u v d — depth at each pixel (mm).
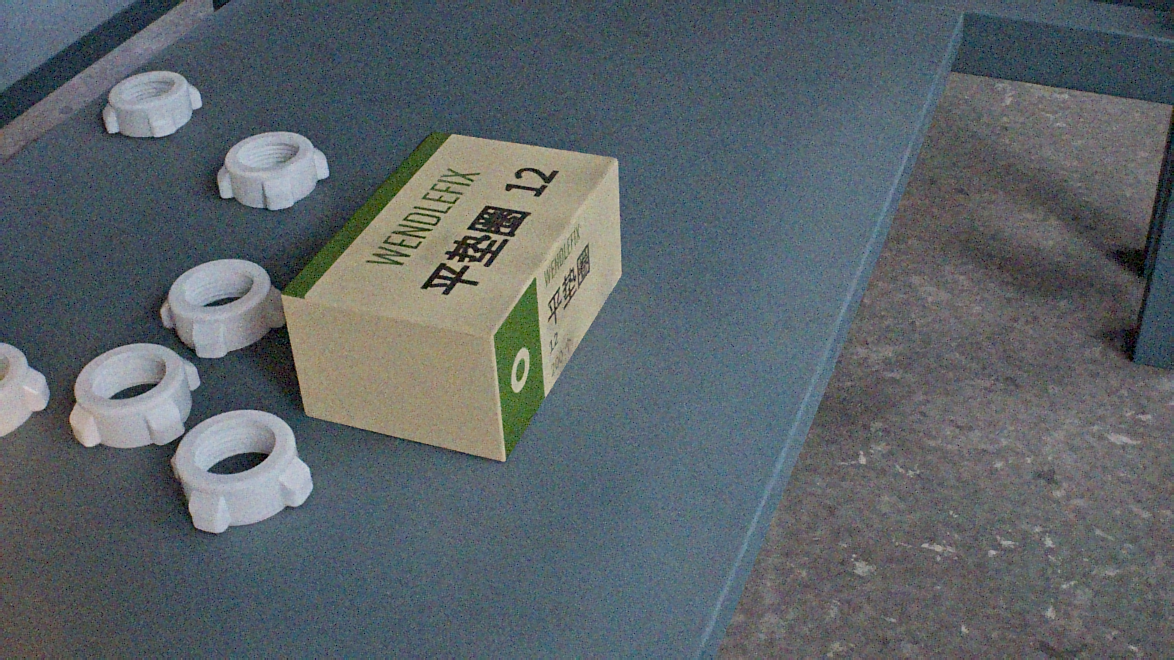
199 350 532
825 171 633
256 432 482
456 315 458
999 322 900
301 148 634
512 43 759
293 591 434
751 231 594
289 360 533
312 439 495
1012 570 721
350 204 627
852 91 697
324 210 623
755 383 510
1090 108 1136
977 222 999
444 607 427
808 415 508
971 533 745
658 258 580
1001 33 774
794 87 702
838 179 627
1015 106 1142
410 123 688
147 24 853
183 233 613
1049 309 909
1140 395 832
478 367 459
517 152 546
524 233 498
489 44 759
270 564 444
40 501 472
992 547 736
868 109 680
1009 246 972
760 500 460
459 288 471
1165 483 767
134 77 707
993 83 1178
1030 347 876
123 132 691
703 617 419
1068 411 824
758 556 740
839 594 714
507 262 483
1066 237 978
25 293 579
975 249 970
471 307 462
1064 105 1141
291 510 465
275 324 547
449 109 698
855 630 694
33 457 491
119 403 487
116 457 490
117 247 606
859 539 746
